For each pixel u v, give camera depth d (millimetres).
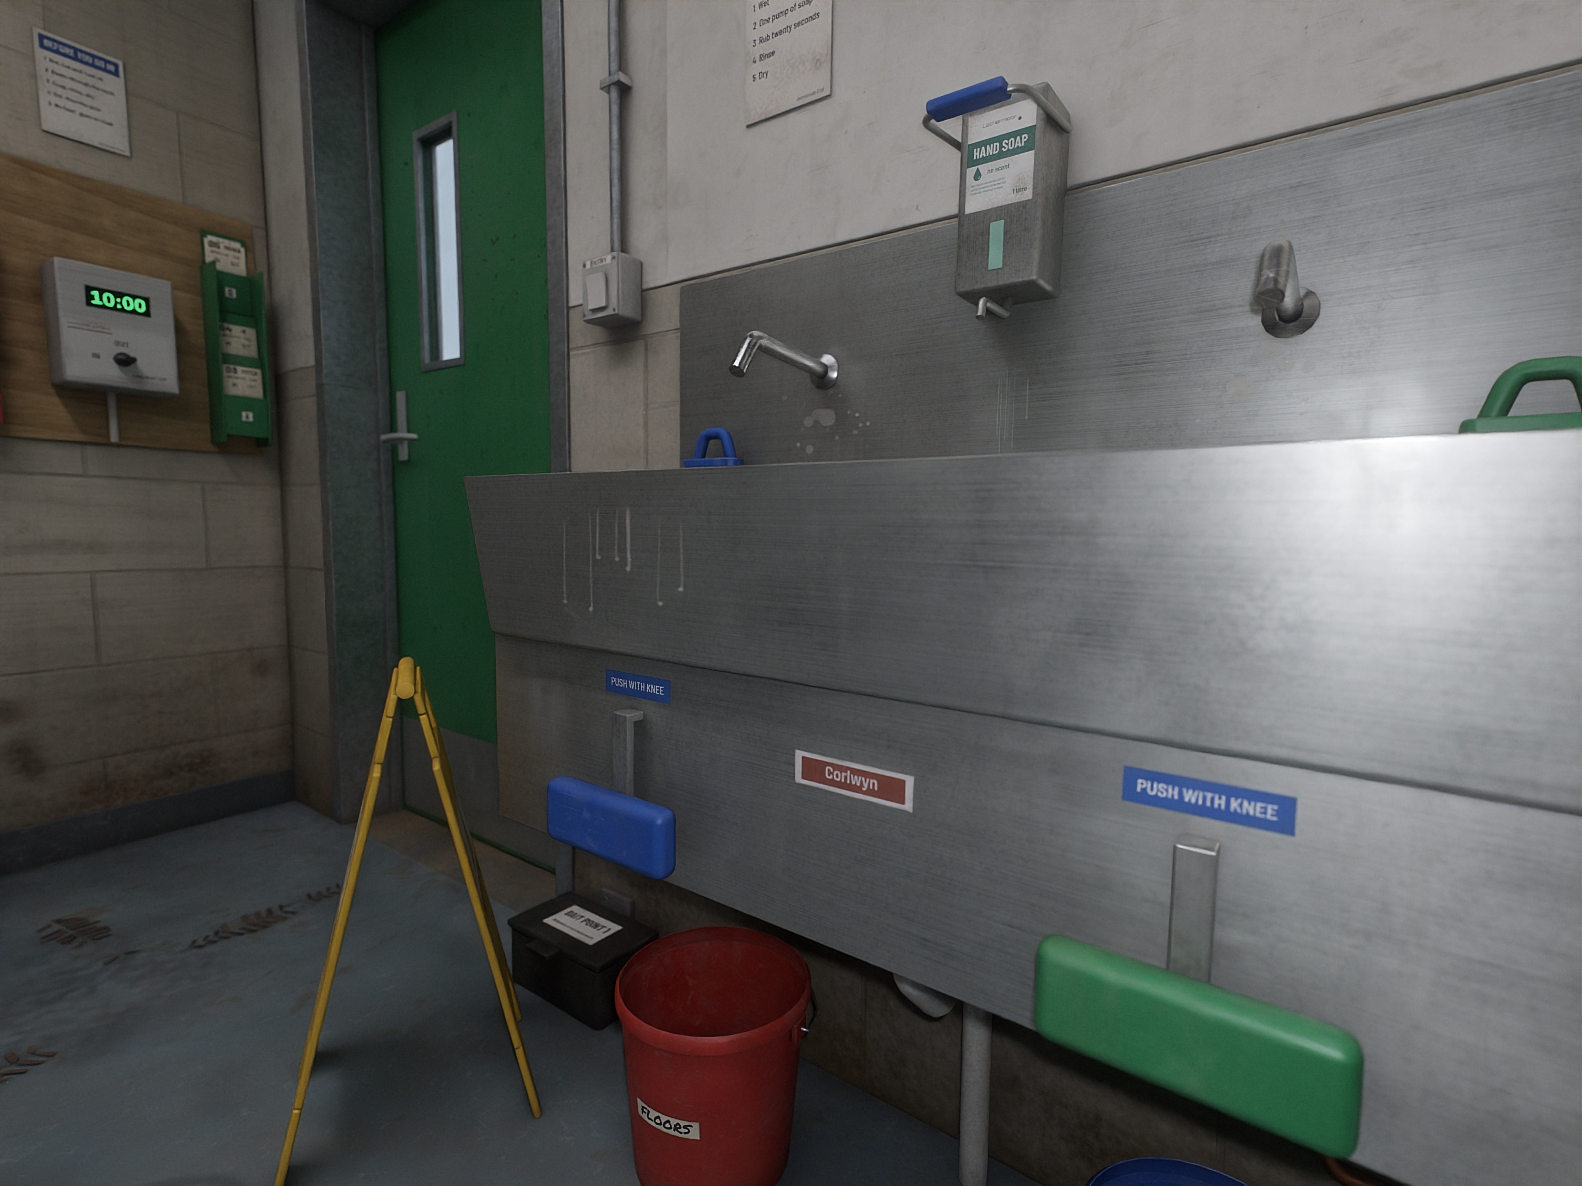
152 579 1943
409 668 1073
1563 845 410
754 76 1112
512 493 868
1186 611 479
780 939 1080
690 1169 908
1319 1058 434
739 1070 892
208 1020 1268
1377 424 718
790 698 703
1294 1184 812
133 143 1865
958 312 948
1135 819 534
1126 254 833
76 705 1847
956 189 951
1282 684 456
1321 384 741
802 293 1081
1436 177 684
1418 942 448
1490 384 672
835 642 641
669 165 1226
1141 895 535
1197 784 509
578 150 1349
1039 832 574
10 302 1710
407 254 1974
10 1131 1046
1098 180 857
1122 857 541
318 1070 1155
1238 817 496
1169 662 490
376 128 2001
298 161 1957
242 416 1988
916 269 977
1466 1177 444
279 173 2023
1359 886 462
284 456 2129
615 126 1260
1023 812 581
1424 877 444
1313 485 431
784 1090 945
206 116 1973
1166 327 815
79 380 1717
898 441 1008
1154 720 502
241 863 1832
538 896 1689
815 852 698
